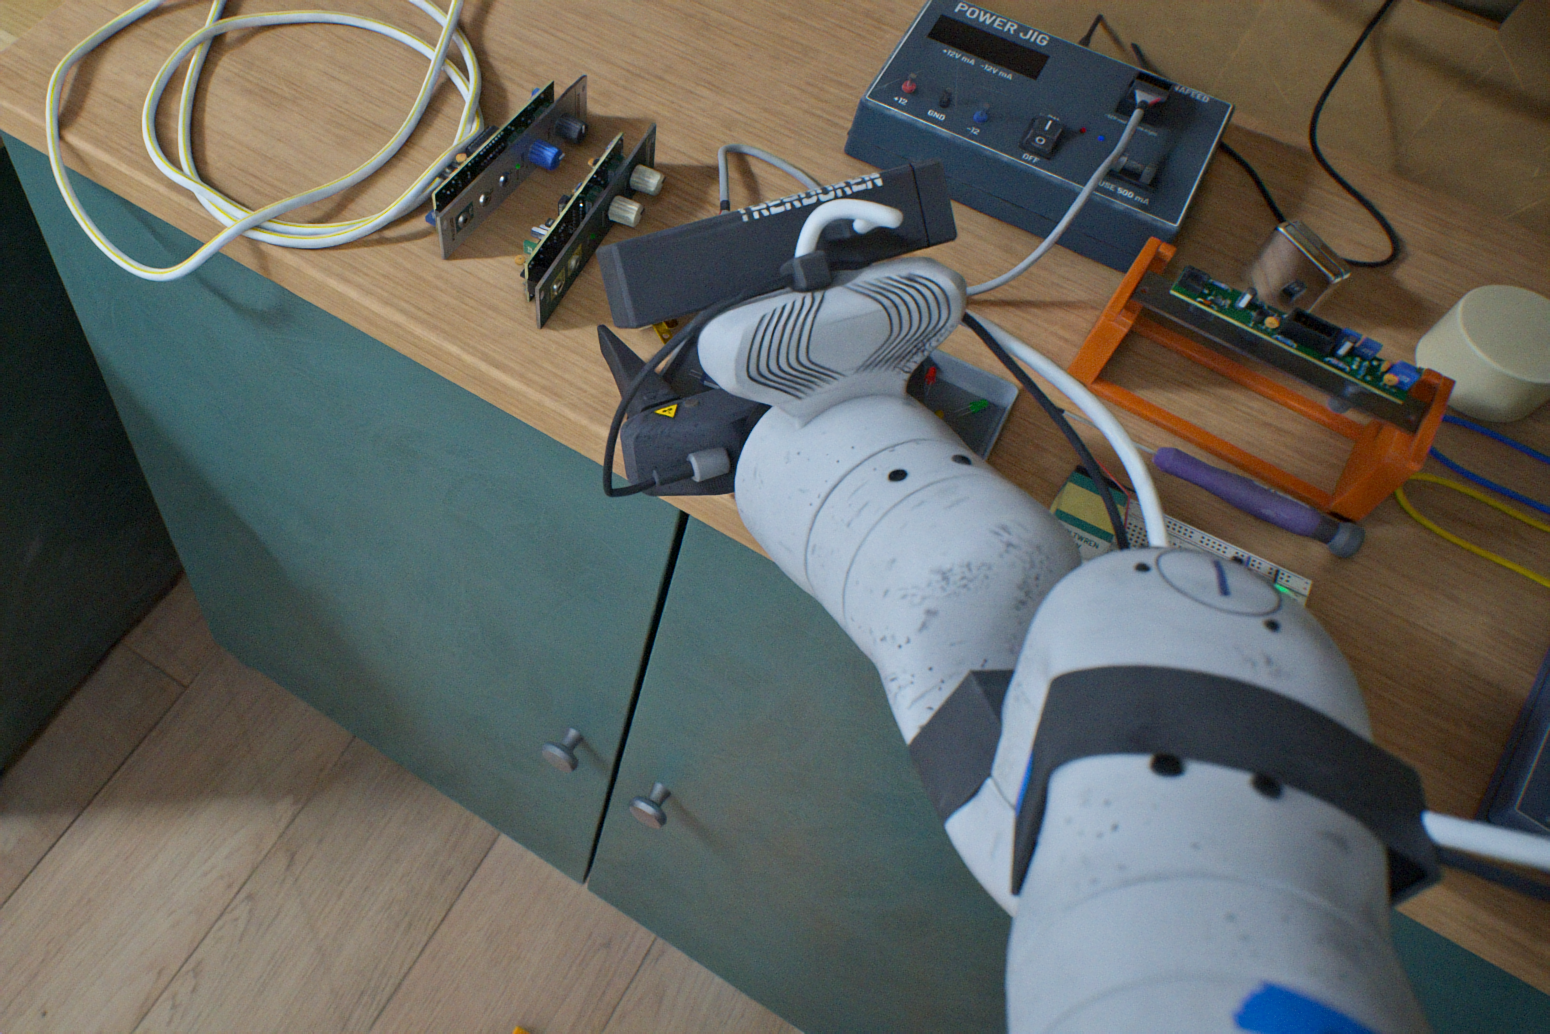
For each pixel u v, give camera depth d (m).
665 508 0.648
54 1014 1.281
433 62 0.733
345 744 1.430
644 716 0.861
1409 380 0.561
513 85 0.741
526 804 1.170
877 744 0.703
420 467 0.776
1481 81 0.660
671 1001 1.299
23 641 1.291
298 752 1.424
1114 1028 0.213
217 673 1.470
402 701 1.155
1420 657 0.568
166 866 1.358
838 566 0.404
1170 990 0.213
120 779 1.405
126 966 1.306
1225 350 0.653
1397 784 0.271
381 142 0.715
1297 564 0.591
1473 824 0.260
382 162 0.702
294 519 0.968
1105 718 0.276
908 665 0.376
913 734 0.368
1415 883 0.266
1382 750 0.277
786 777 0.803
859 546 0.396
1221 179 0.714
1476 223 0.702
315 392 0.783
